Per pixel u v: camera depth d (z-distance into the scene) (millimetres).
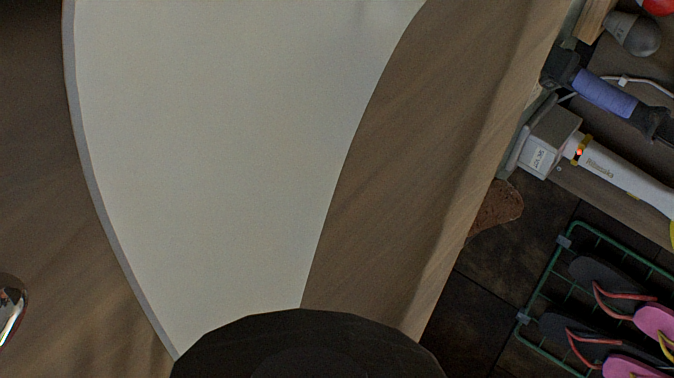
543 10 460
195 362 52
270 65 193
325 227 351
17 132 172
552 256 2126
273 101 194
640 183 1864
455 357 2373
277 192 192
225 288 176
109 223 150
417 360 53
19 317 185
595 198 1991
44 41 165
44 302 211
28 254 196
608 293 2007
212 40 180
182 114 173
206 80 179
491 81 446
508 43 436
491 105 471
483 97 449
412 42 326
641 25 1735
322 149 201
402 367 53
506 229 2151
